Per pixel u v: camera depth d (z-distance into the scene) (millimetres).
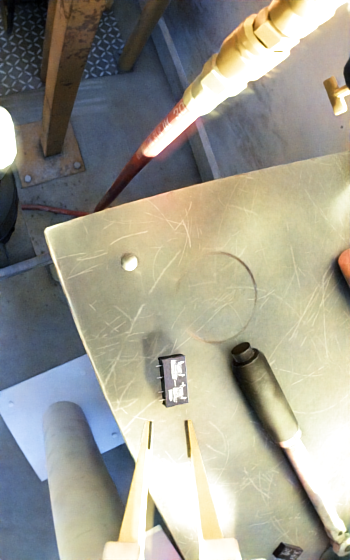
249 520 321
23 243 691
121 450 1179
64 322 1112
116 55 1161
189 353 293
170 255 287
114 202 1177
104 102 1159
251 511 322
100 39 1142
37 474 1049
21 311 1059
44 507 1062
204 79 174
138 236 277
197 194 296
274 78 821
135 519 128
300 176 342
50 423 942
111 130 1170
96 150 1151
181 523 290
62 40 484
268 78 839
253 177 319
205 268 299
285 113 841
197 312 296
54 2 677
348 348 370
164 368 274
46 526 1059
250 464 319
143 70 1214
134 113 1202
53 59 567
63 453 748
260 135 960
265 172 324
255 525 325
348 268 342
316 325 349
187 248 293
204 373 299
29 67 1047
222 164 1184
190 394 294
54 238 252
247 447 317
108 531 477
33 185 1072
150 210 280
